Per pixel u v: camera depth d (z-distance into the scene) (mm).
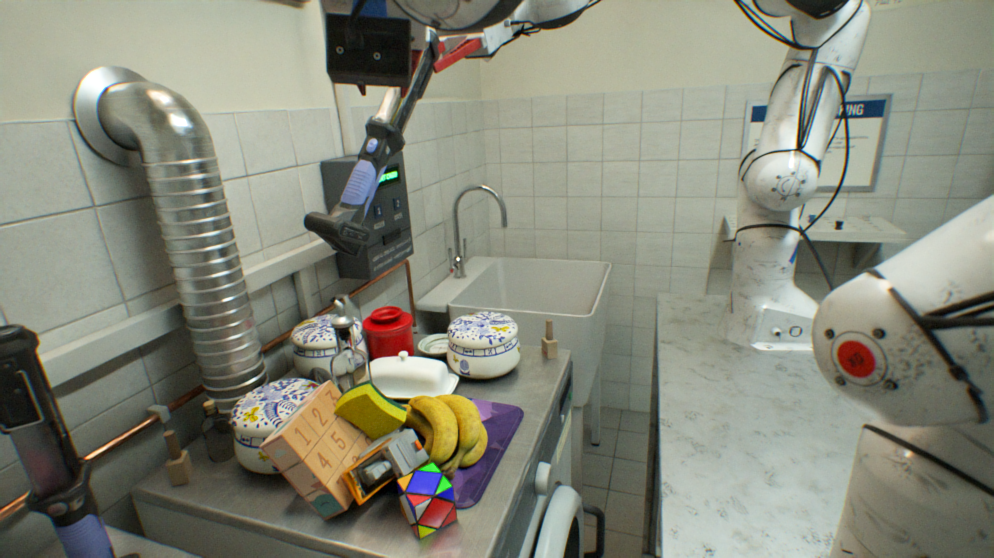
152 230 843
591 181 2216
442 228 1932
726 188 2047
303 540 666
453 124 1969
